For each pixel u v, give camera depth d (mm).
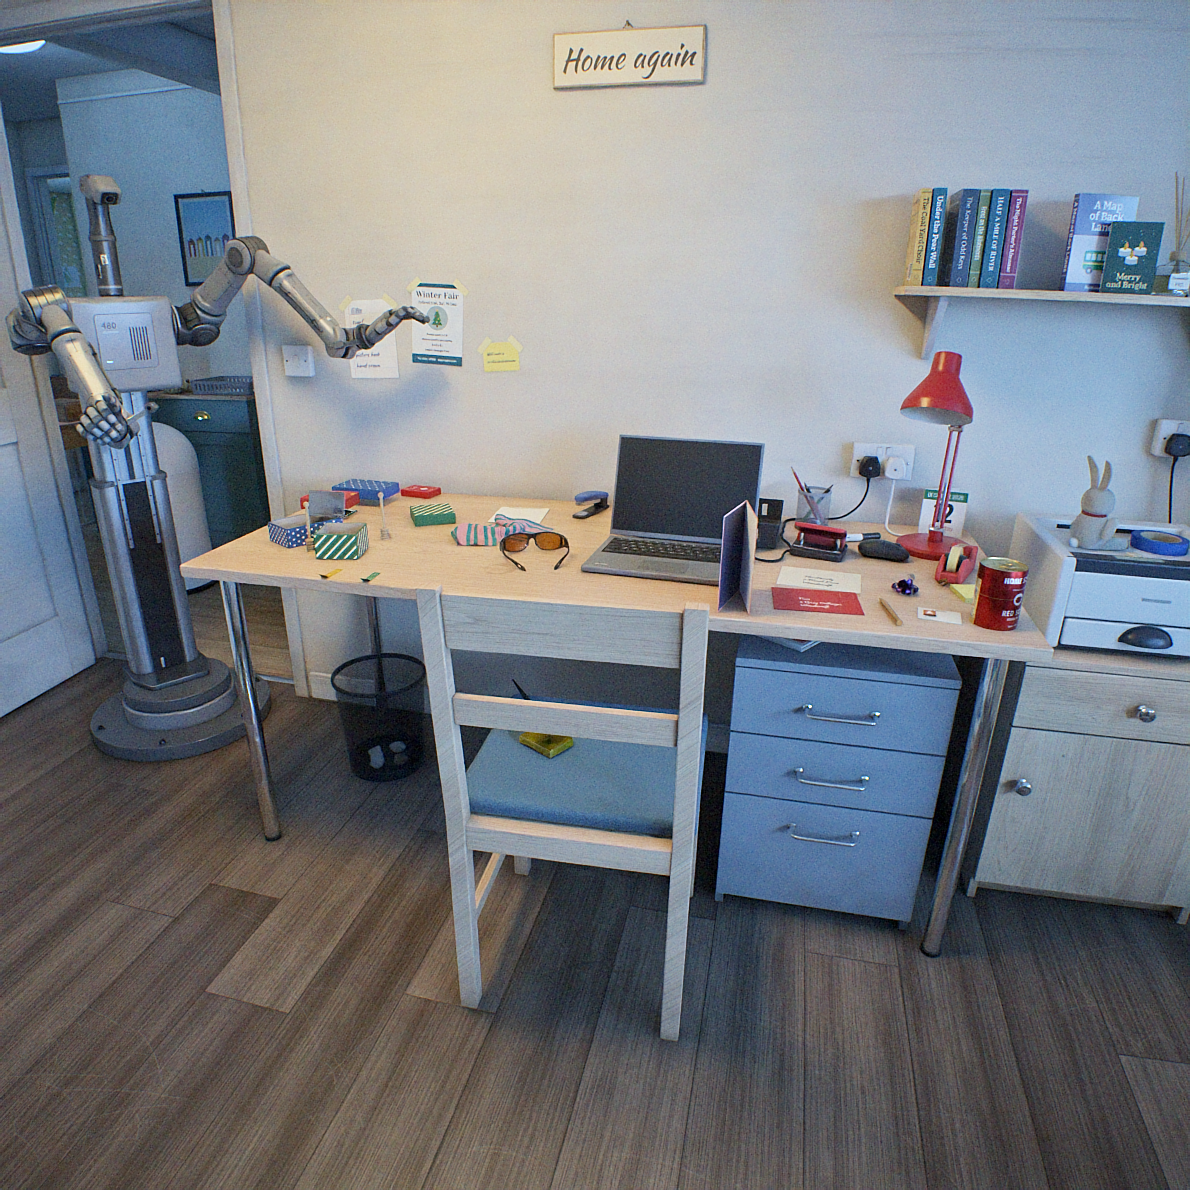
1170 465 1810
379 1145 1232
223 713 2443
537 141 1893
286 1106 1291
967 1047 1405
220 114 3621
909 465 1924
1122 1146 1215
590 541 1830
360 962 1591
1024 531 1754
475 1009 1489
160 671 2465
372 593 1562
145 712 2333
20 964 1548
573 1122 1277
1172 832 1592
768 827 1650
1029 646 1300
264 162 2064
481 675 2469
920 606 1466
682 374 2009
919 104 1681
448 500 2178
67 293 8063
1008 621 1353
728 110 1774
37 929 1641
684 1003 1507
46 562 2603
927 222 1619
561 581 1576
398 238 2054
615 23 1763
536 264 1997
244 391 3762
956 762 2004
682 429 2058
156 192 3831
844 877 1650
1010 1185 1166
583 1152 1229
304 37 1927
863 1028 1450
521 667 2425
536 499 2195
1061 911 1728
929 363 1863
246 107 2023
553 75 1822
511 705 1210
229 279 2030
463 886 1385
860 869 1634
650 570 1594
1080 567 1503
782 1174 1194
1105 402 1799
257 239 2001
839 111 1723
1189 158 1592
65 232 7941
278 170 2063
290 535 1752
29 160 4677
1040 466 1883
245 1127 1252
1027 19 1576
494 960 1604
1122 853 1635
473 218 1992
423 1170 1196
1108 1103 1288
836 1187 1173
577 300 2005
